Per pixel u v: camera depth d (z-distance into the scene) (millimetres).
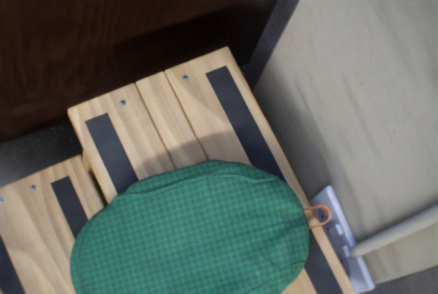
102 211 803
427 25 594
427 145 661
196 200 786
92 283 782
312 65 855
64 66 1068
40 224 1018
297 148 1002
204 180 783
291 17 866
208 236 778
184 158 859
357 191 853
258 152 873
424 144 666
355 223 891
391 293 848
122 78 1209
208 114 880
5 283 985
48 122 1269
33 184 1034
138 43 1096
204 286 763
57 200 1032
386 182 770
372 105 742
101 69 1136
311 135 935
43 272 998
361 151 805
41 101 1163
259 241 777
